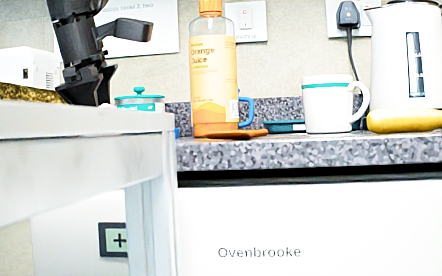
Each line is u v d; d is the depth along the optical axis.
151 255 0.507
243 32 1.203
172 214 0.521
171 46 1.235
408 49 0.894
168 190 0.501
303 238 0.592
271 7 1.202
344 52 1.178
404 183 0.577
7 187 0.235
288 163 0.585
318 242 0.589
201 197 0.610
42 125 0.267
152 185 0.498
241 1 1.213
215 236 0.608
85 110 0.322
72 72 0.674
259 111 1.192
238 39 1.205
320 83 0.796
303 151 0.582
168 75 1.245
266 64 1.207
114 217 0.628
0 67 1.086
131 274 0.503
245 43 1.214
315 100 0.803
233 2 1.216
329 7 1.170
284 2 1.197
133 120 0.410
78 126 0.311
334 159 0.577
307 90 0.812
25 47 1.086
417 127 0.656
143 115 0.435
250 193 0.602
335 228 0.586
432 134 0.559
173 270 0.505
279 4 1.199
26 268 0.685
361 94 1.138
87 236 0.634
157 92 1.250
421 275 0.571
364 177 0.642
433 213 0.568
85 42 0.727
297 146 0.583
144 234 0.504
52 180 0.280
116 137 0.380
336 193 0.586
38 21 1.297
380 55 0.931
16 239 0.686
